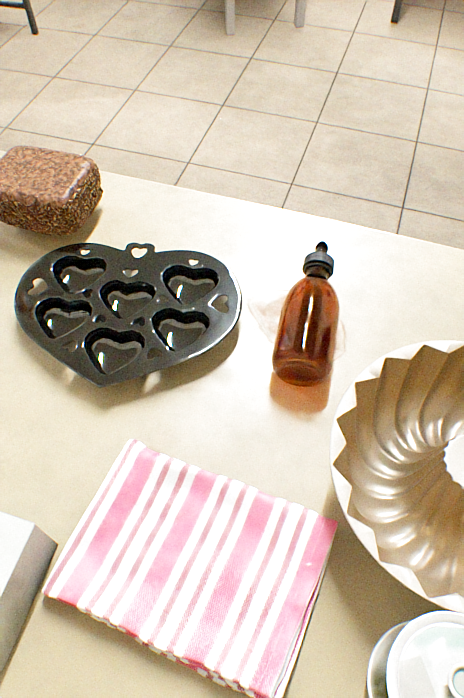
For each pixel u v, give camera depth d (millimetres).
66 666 454
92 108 2208
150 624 457
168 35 2544
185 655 439
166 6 2718
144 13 2678
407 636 389
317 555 482
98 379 579
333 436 482
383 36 2524
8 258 720
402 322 653
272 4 2717
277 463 556
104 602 463
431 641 382
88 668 453
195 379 612
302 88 2272
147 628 454
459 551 497
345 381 609
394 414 569
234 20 2482
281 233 739
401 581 413
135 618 457
